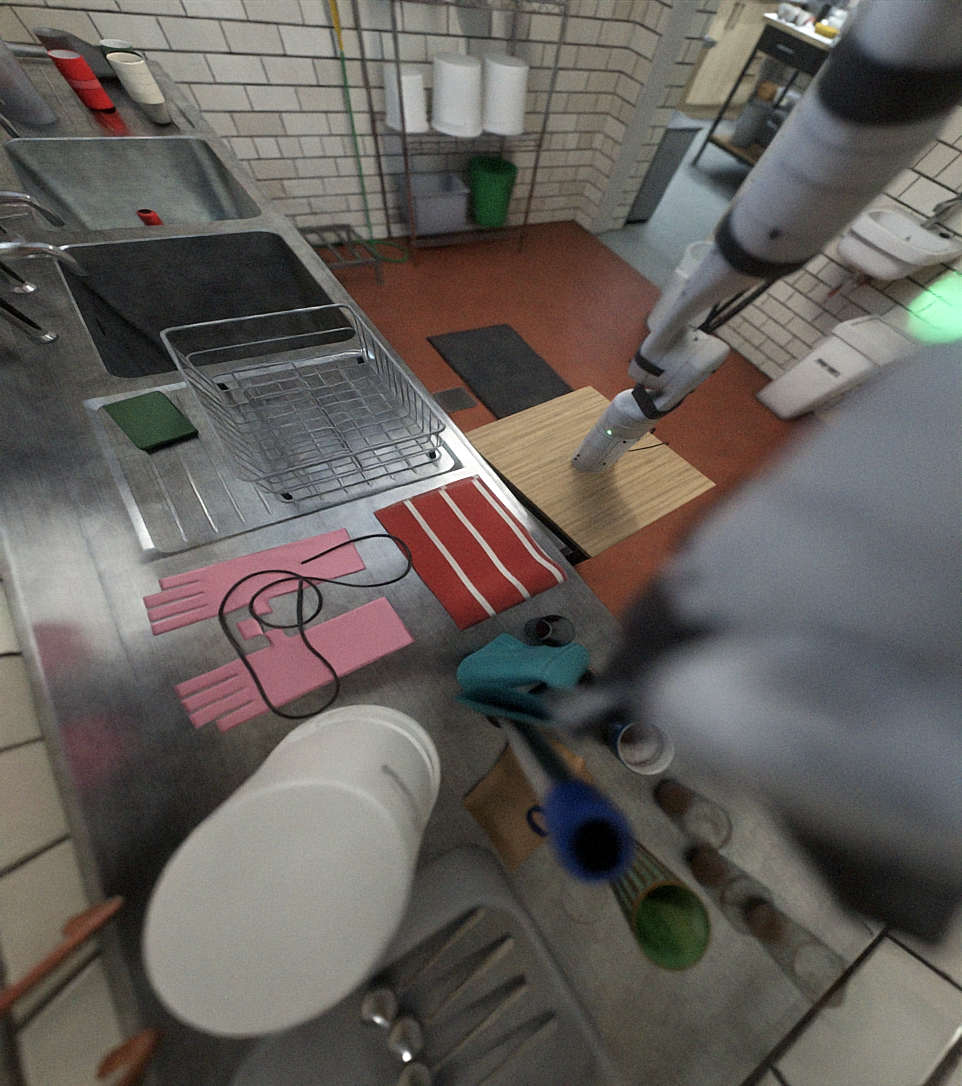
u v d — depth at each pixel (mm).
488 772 441
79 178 957
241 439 556
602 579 1520
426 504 578
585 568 1531
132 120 974
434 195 1997
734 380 2200
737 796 465
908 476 58
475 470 627
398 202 2196
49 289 676
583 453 657
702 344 400
